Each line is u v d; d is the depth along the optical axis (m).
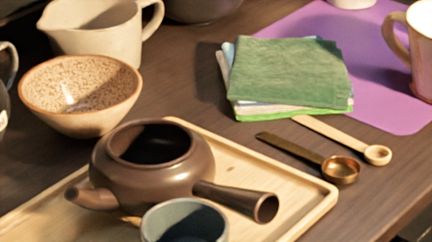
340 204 0.671
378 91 0.812
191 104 0.793
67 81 0.772
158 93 0.809
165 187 0.603
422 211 0.778
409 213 0.676
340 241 0.634
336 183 0.688
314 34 0.909
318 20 0.937
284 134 0.752
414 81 0.798
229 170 0.699
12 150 0.730
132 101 0.714
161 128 0.676
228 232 0.553
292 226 0.640
